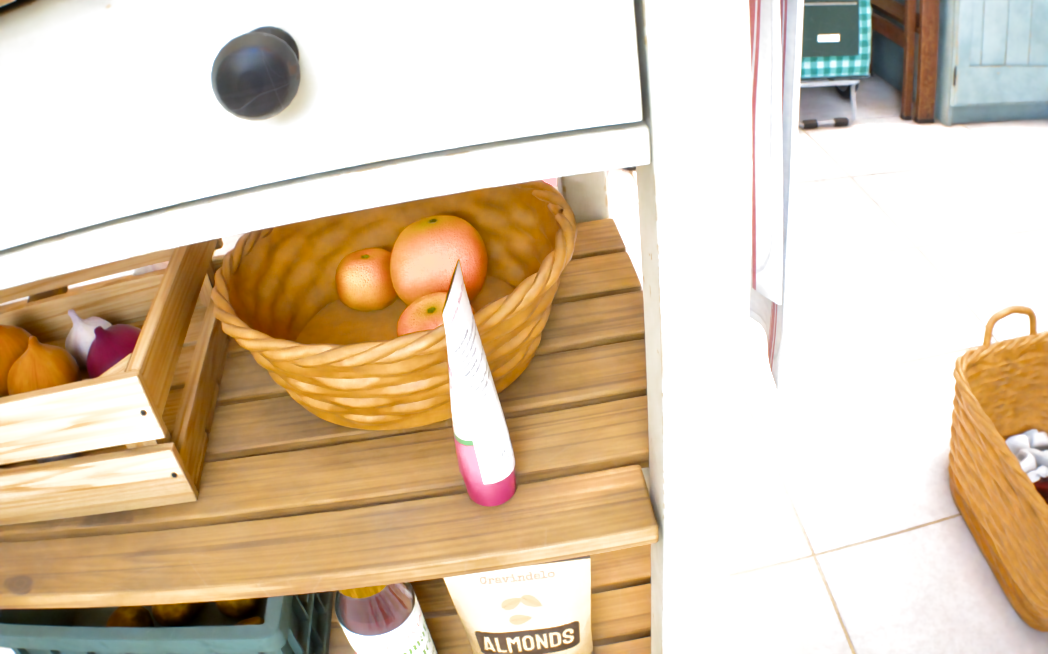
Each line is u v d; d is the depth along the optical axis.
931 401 1.193
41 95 0.298
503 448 0.496
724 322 0.402
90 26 0.285
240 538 0.517
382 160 0.339
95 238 0.343
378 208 0.729
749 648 0.909
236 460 0.580
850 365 1.291
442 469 0.551
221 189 0.337
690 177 0.355
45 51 0.287
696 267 0.382
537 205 0.661
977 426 0.908
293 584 0.487
